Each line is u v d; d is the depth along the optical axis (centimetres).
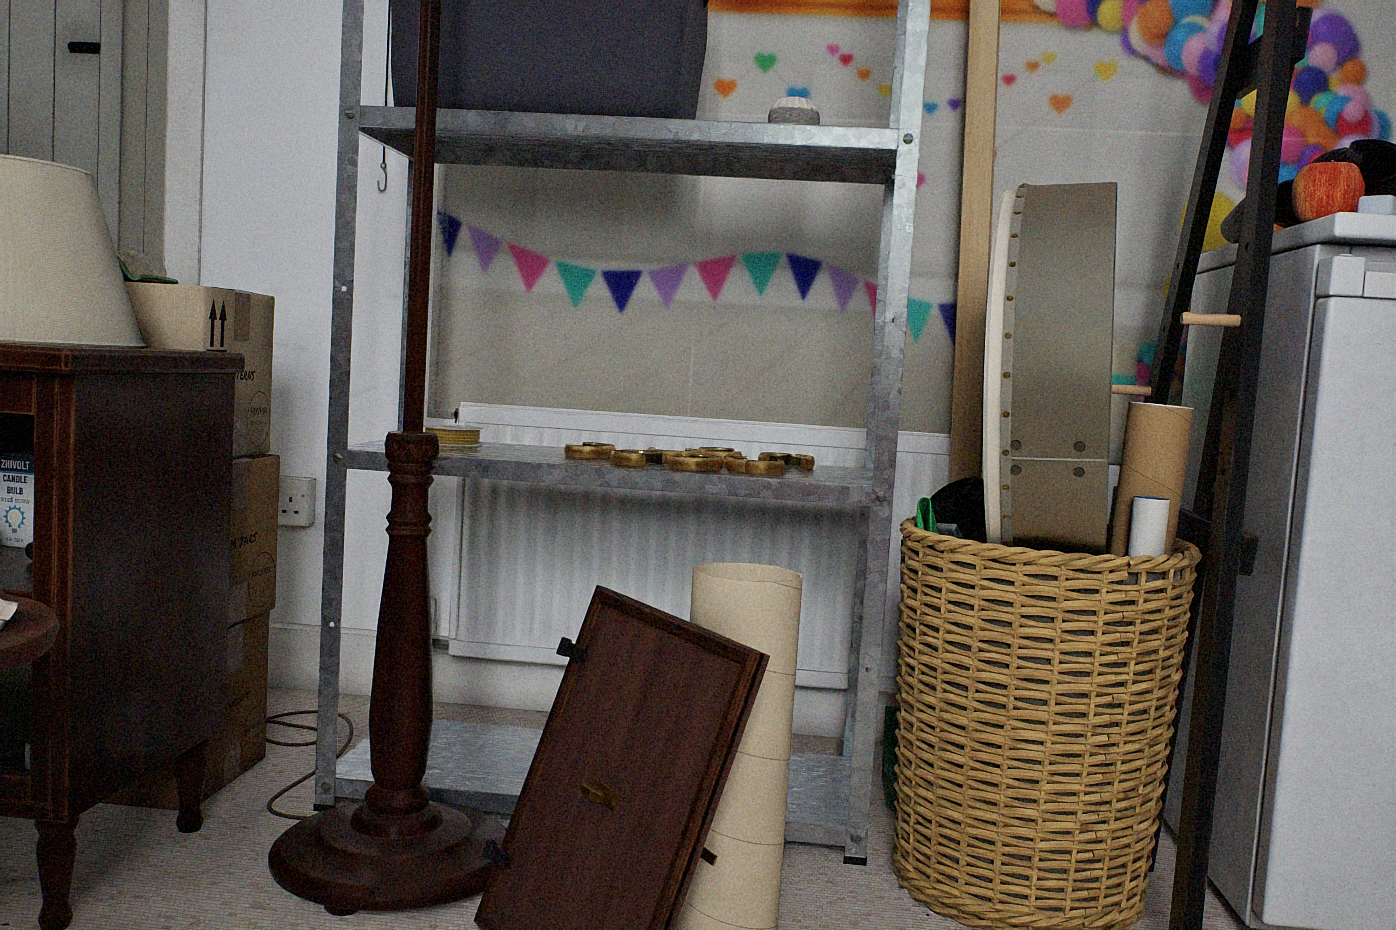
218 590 155.3
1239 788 149.1
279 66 217.1
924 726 147.9
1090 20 203.0
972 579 139.8
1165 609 139.3
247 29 217.2
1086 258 129.8
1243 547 136.4
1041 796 138.8
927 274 208.9
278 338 221.2
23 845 150.3
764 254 211.3
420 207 141.7
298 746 192.9
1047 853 140.2
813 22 207.4
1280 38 143.1
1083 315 127.5
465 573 214.4
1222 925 148.7
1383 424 133.1
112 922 132.3
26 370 119.9
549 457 169.4
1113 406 207.6
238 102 218.4
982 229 192.8
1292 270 143.7
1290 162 201.7
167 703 144.7
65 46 380.8
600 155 185.6
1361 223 132.1
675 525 210.1
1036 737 137.9
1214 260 173.0
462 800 165.1
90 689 128.8
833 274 210.4
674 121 155.0
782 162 182.7
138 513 135.6
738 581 121.8
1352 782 136.5
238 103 218.4
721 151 176.5
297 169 218.3
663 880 112.1
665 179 211.9
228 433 155.1
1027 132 205.4
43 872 128.4
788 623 124.0
